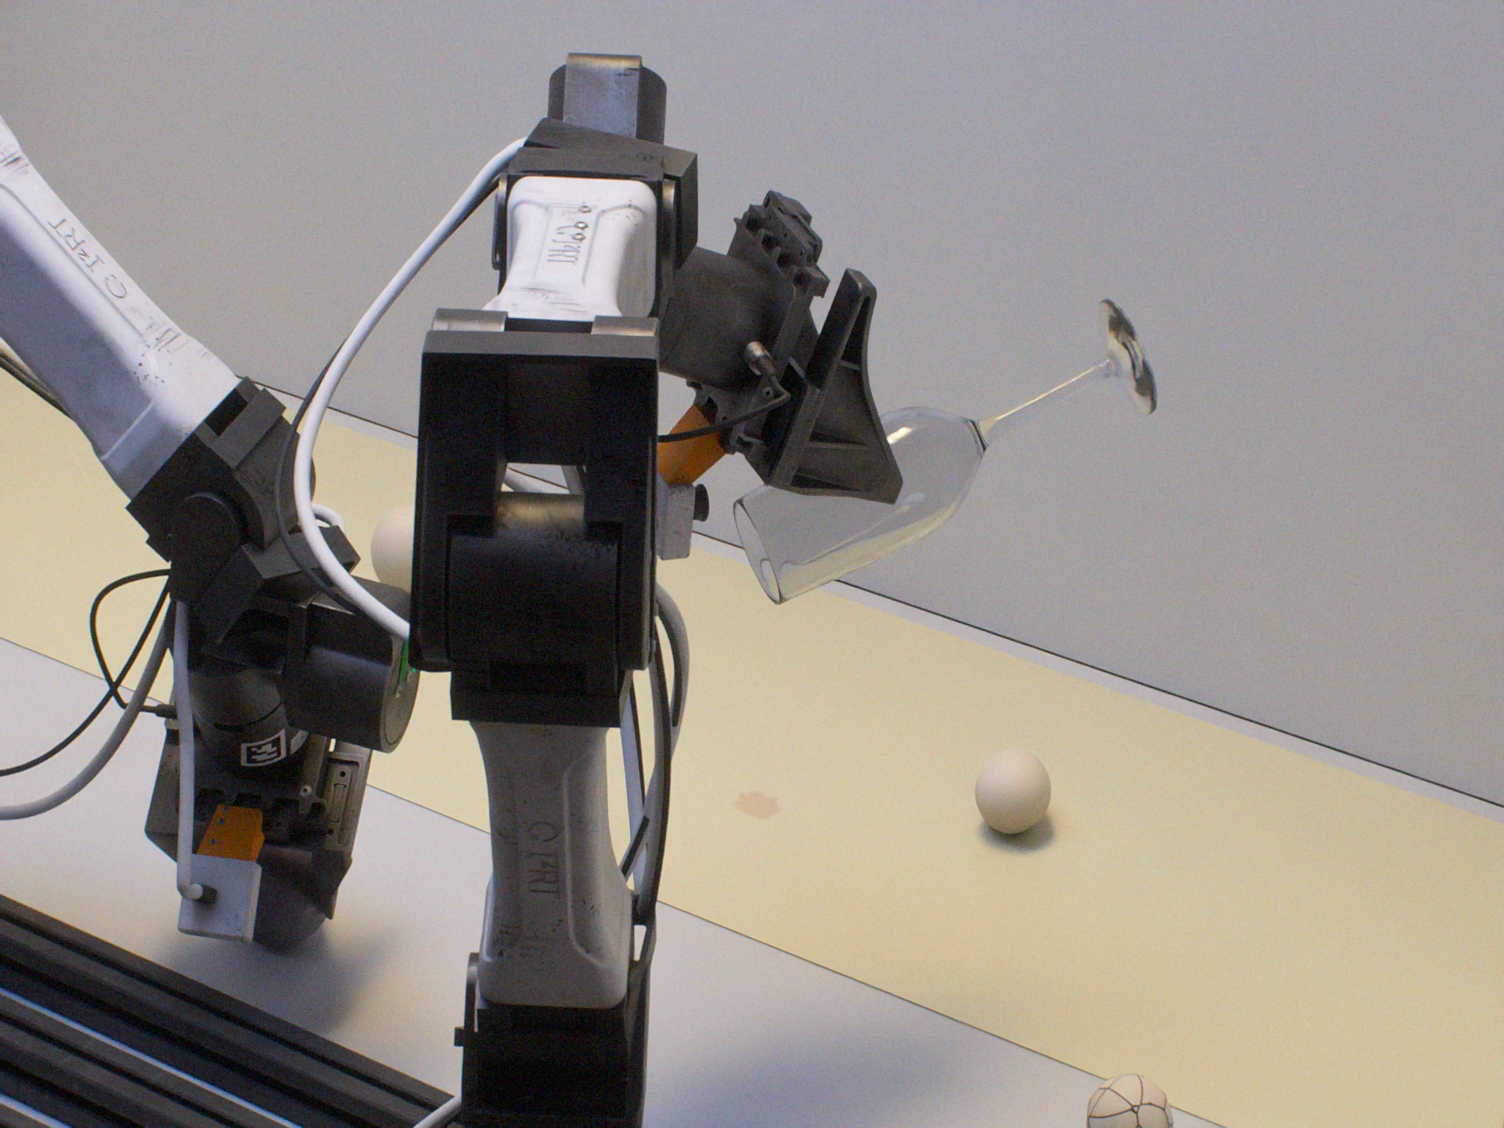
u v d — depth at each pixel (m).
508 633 1.497
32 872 2.105
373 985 2.016
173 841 1.977
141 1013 1.945
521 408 1.530
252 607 1.854
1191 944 2.073
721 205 2.399
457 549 1.492
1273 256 2.186
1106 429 2.288
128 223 2.702
